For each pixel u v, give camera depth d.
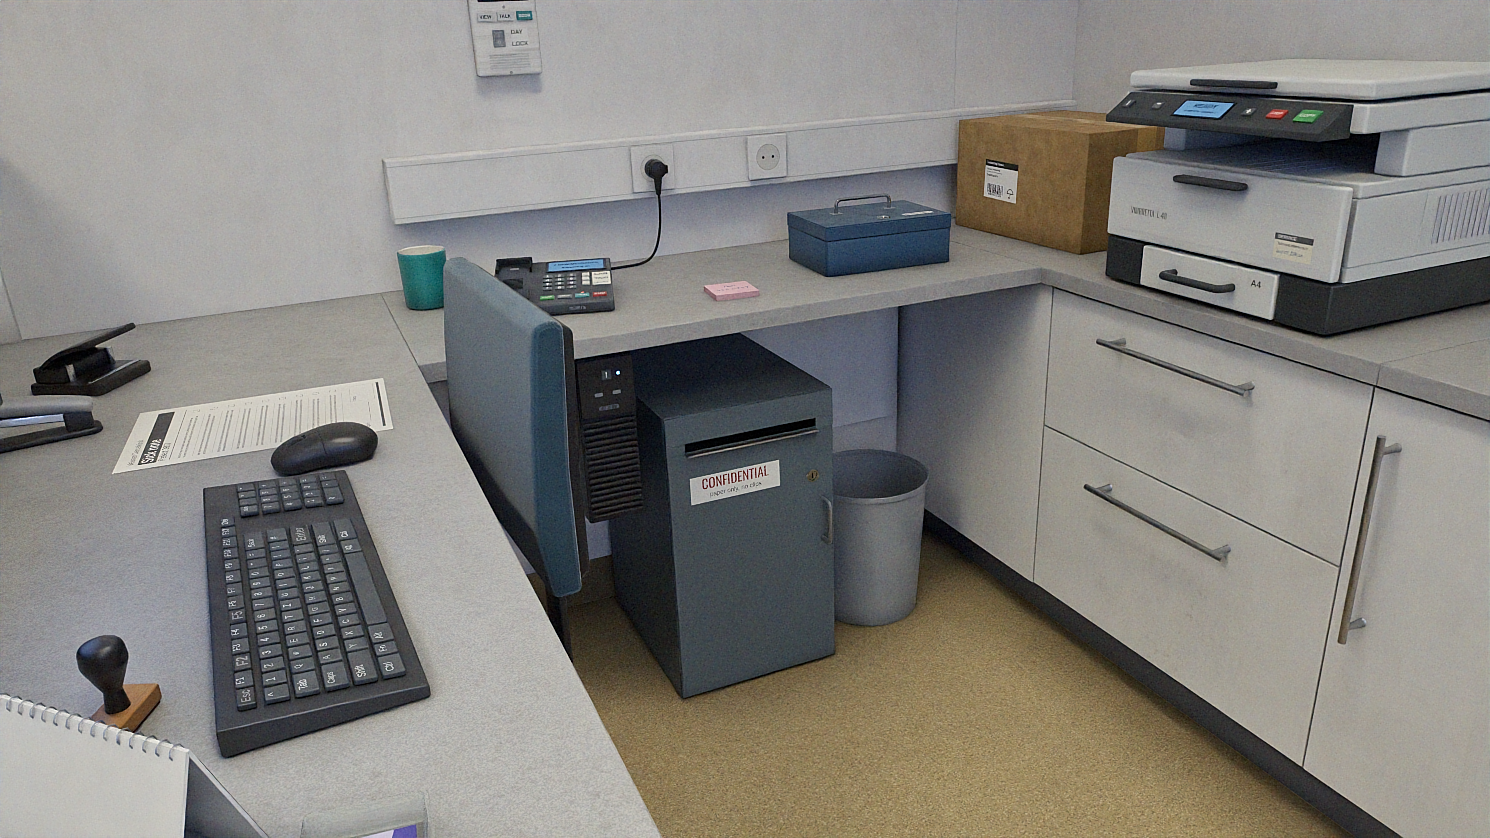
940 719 1.855
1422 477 1.296
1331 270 1.371
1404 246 1.409
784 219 2.187
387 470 1.123
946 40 2.208
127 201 1.699
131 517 1.038
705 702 1.930
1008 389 2.043
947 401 2.249
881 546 2.065
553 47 1.891
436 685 0.750
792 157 2.089
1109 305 1.746
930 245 1.906
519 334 1.068
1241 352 1.515
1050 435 1.950
